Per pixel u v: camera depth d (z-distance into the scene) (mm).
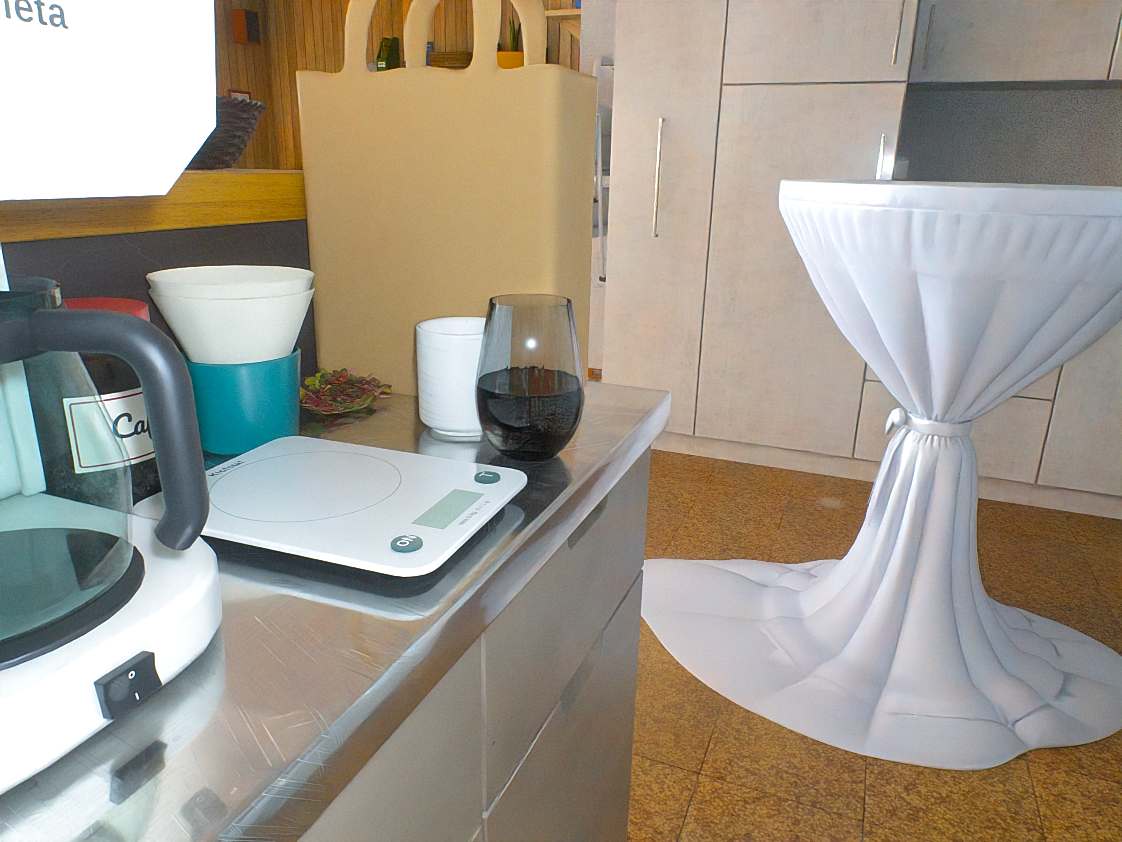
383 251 758
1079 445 2677
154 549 388
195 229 695
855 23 2583
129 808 285
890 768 1577
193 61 319
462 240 723
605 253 3715
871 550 1884
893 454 1849
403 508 496
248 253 757
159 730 324
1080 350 1615
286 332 611
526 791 625
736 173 2848
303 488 523
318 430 688
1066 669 1878
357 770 352
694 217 2946
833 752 1616
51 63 267
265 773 303
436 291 748
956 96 3025
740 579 2163
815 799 1495
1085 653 1901
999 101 2978
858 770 1569
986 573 2354
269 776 302
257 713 335
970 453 1779
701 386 3115
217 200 694
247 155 6900
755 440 3094
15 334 290
